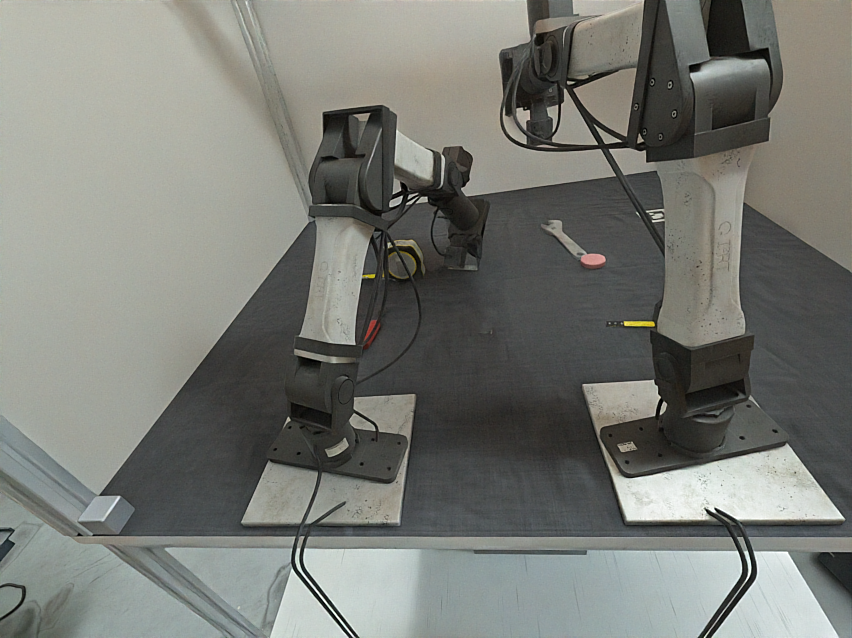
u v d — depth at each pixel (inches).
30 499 19.54
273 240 45.40
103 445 23.97
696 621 33.55
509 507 18.85
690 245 15.24
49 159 22.32
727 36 13.60
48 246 21.89
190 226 32.67
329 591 40.13
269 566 52.08
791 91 31.95
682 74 12.87
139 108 28.65
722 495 17.29
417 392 25.81
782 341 24.13
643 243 35.85
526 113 46.42
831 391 20.89
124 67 27.70
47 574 56.36
